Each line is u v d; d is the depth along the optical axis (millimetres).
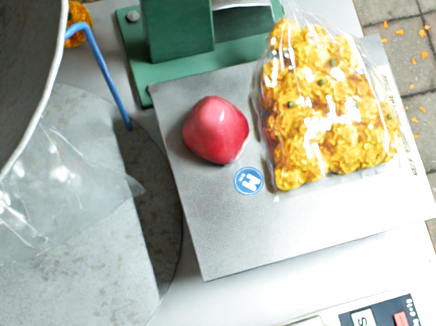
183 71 920
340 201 851
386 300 860
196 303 883
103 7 931
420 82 1871
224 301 889
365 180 860
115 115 902
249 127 850
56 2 377
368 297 852
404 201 863
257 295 896
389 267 928
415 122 1850
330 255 919
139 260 876
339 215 847
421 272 933
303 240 836
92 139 893
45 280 855
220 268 816
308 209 843
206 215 824
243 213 831
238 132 802
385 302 859
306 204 844
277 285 902
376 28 1879
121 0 936
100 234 874
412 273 931
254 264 822
